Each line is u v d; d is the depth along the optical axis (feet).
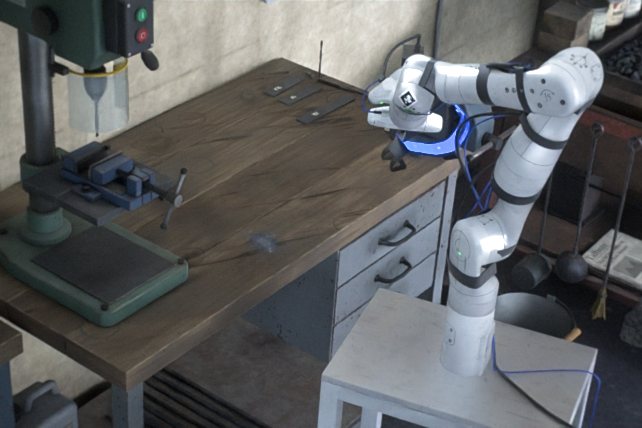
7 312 8.701
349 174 10.334
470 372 8.342
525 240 13.570
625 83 12.532
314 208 9.871
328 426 8.470
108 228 9.251
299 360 12.076
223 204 9.842
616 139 12.234
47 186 8.431
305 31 12.309
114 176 8.385
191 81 11.206
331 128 10.965
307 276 10.334
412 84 7.554
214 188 10.030
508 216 7.793
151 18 7.762
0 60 9.362
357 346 8.542
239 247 9.361
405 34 13.828
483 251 7.822
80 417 11.237
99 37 7.739
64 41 7.900
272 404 11.531
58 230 9.077
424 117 8.063
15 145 9.798
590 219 13.938
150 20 7.762
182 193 9.937
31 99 8.517
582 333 13.608
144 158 10.351
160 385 11.657
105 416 11.220
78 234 9.139
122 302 8.521
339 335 10.537
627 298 12.897
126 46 7.684
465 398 8.164
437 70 7.452
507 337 8.725
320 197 10.012
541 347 8.656
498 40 15.653
